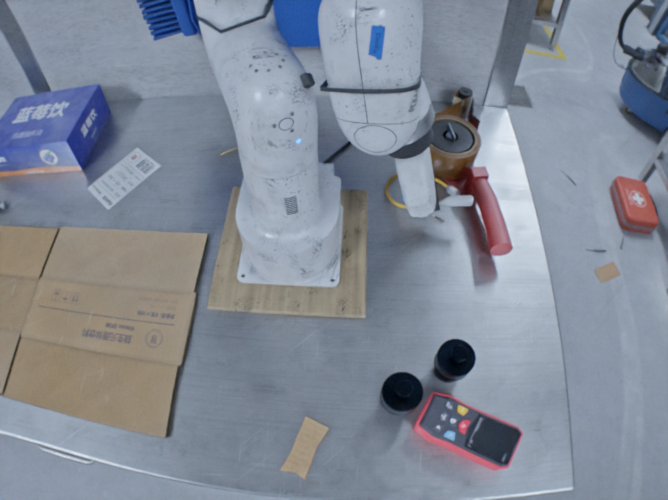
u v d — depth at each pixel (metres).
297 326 0.538
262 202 0.464
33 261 0.584
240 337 0.530
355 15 0.286
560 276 1.471
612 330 1.341
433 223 0.621
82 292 0.555
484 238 0.606
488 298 0.554
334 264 0.570
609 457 1.096
